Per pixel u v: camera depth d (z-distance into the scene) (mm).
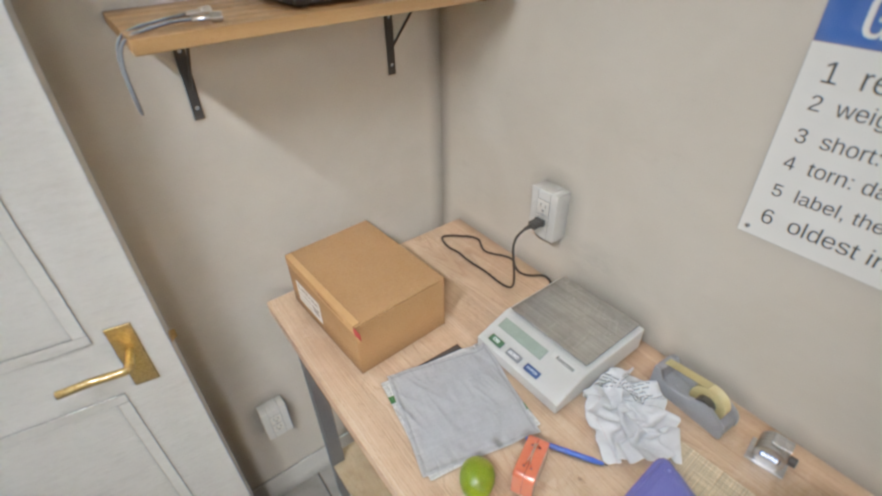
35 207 676
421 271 1008
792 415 795
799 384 766
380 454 811
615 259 990
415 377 937
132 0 784
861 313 657
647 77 787
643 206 887
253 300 1207
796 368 761
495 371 949
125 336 840
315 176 1154
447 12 1128
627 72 813
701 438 820
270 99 1002
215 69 911
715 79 702
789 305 734
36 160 649
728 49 673
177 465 1060
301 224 1192
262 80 974
